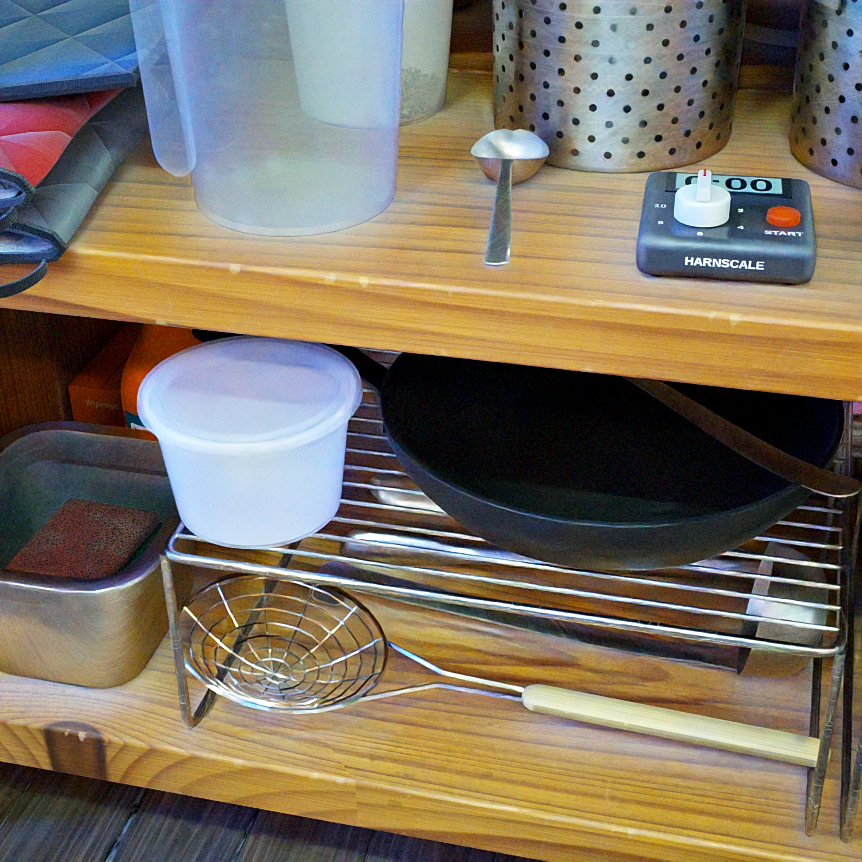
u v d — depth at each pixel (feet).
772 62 3.104
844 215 2.429
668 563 2.562
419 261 2.303
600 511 2.749
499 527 2.530
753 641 2.454
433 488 2.599
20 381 3.595
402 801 2.823
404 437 2.839
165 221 2.449
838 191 2.514
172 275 2.340
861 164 2.488
